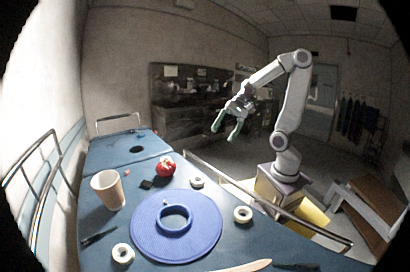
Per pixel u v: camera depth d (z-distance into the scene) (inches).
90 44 37.57
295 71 13.67
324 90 101.00
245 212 14.00
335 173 61.03
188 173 22.06
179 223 12.71
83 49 36.04
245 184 28.63
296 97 14.49
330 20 52.18
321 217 16.41
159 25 56.92
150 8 48.53
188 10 63.48
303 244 8.64
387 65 33.20
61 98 20.75
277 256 8.23
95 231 8.83
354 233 21.01
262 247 9.57
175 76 71.05
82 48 35.48
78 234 7.39
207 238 10.86
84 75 40.92
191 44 73.92
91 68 42.33
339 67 78.73
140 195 16.10
